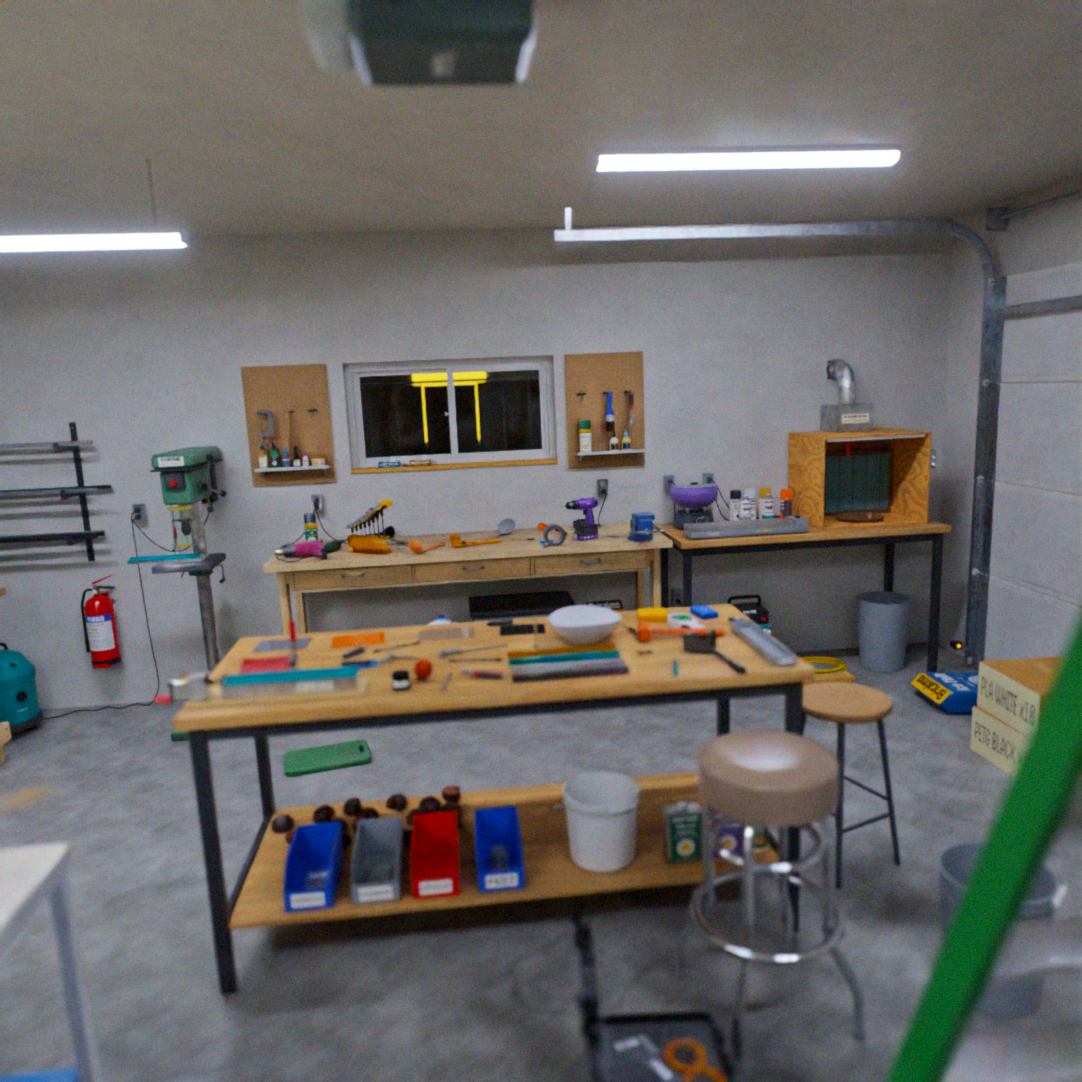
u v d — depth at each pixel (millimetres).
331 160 3164
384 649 2816
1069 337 3999
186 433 4694
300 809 3124
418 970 2555
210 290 4574
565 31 2092
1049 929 1318
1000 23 2156
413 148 3052
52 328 4524
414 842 2702
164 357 4610
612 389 4878
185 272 4545
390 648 2826
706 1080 1940
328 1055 2242
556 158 3270
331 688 2423
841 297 4950
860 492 5006
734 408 5000
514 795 3162
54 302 4502
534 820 2974
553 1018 2339
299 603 4772
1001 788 3503
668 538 4482
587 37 2134
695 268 4830
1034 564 4338
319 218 4204
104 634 4684
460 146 3052
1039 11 2093
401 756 4052
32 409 4586
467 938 2694
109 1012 2434
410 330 4723
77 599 4792
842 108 2799
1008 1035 1472
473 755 4029
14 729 4411
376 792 3699
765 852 2714
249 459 4755
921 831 3204
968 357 4876
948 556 5196
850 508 5018
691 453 5021
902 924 2672
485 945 2656
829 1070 2126
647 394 4930
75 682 4874
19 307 4488
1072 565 4070
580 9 1972
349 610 4970
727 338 4921
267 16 1940
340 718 2385
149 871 3154
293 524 4846
